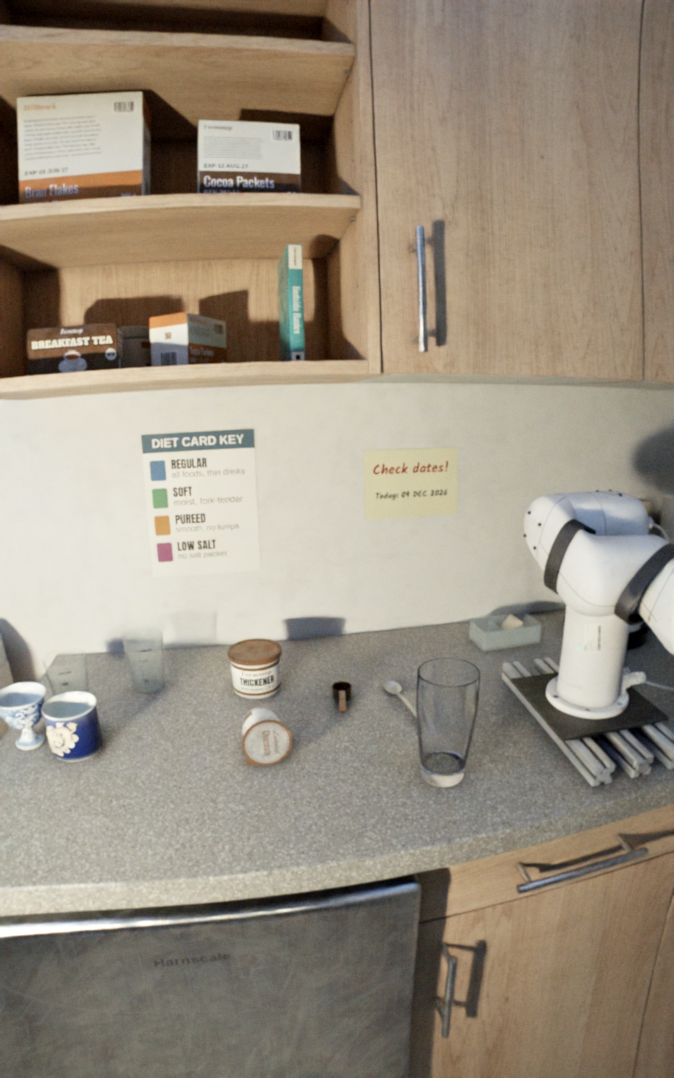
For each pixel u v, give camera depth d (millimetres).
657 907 709
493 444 1119
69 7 771
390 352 726
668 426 1189
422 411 1080
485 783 643
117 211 645
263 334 969
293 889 524
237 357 970
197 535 1049
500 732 753
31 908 478
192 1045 554
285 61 654
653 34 693
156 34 598
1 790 619
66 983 505
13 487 972
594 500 673
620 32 684
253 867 520
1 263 775
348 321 823
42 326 897
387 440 1080
